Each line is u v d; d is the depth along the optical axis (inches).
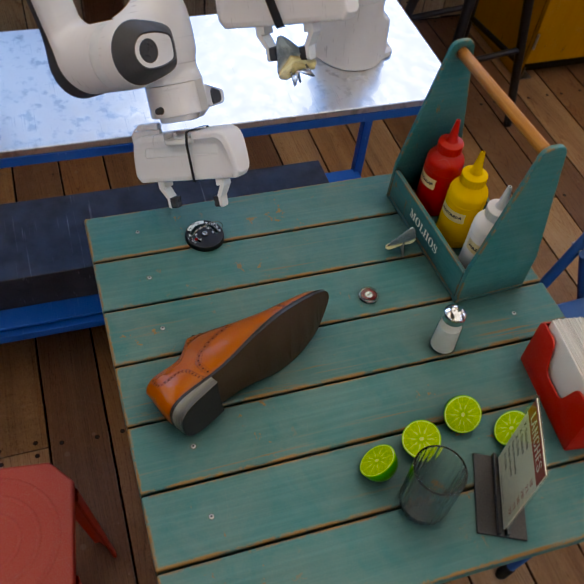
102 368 76.65
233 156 44.80
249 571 35.99
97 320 70.54
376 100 60.72
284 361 42.93
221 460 39.44
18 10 101.76
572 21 108.28
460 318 42.50
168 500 37.85
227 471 39.10
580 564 68.09
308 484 39.01
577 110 110.86
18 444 70.73
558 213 96.74
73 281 69.19
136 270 46.99
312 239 49.91
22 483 49.74
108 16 105.68
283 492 38.62
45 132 54.98
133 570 64.42
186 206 50.84
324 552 36.87
